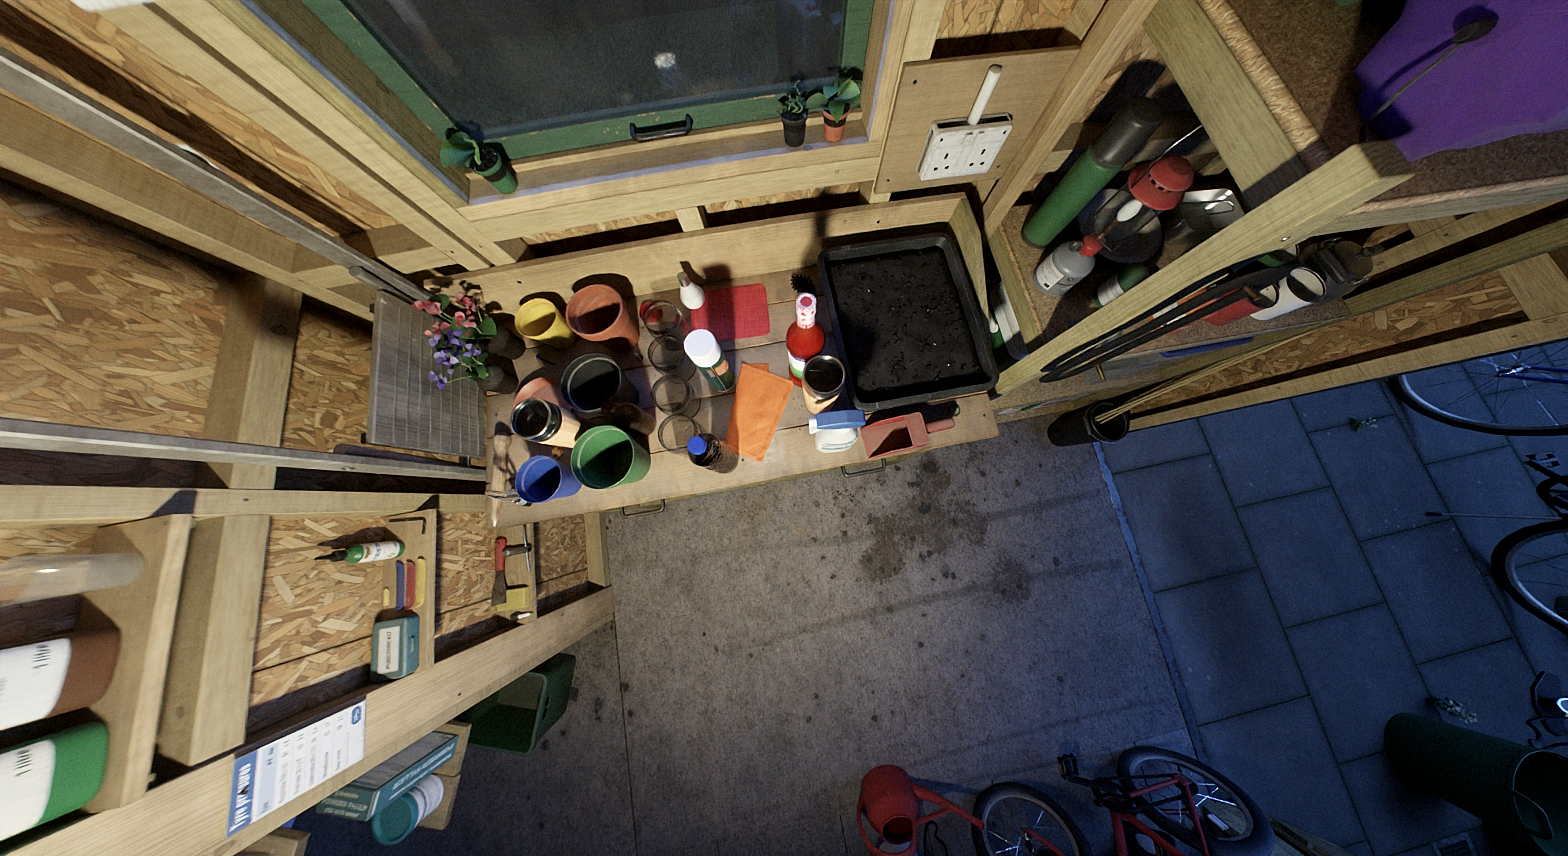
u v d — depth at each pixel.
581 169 0.554
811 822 1.291
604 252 0.668
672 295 0.815
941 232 0.791
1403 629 1.437
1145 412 1.353
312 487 0.640
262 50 0.333
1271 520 1.537
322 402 0.677
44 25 0.324
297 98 0.372
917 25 0.421
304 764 0.507
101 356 0.446
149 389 0.480
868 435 0.743
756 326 0.796
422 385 0.633
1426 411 1.590
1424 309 0.703
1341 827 1.281
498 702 1.366
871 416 0.754
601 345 0.787
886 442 0.740
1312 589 1.472
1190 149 0.687
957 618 1.449
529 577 1.008
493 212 0.557
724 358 0.656
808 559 1.499
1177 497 1.558
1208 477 1.579
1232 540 1.518
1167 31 0.401
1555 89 0.232
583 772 1.321
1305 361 0.893
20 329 0.396
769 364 0.778
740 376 0.762
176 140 0.429
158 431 0.482
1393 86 0.288
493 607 0.976
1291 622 1.443
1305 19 0.344
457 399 0.699
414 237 0.598
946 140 0.541
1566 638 1.427
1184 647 1.423
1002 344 0.944
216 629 0.465
